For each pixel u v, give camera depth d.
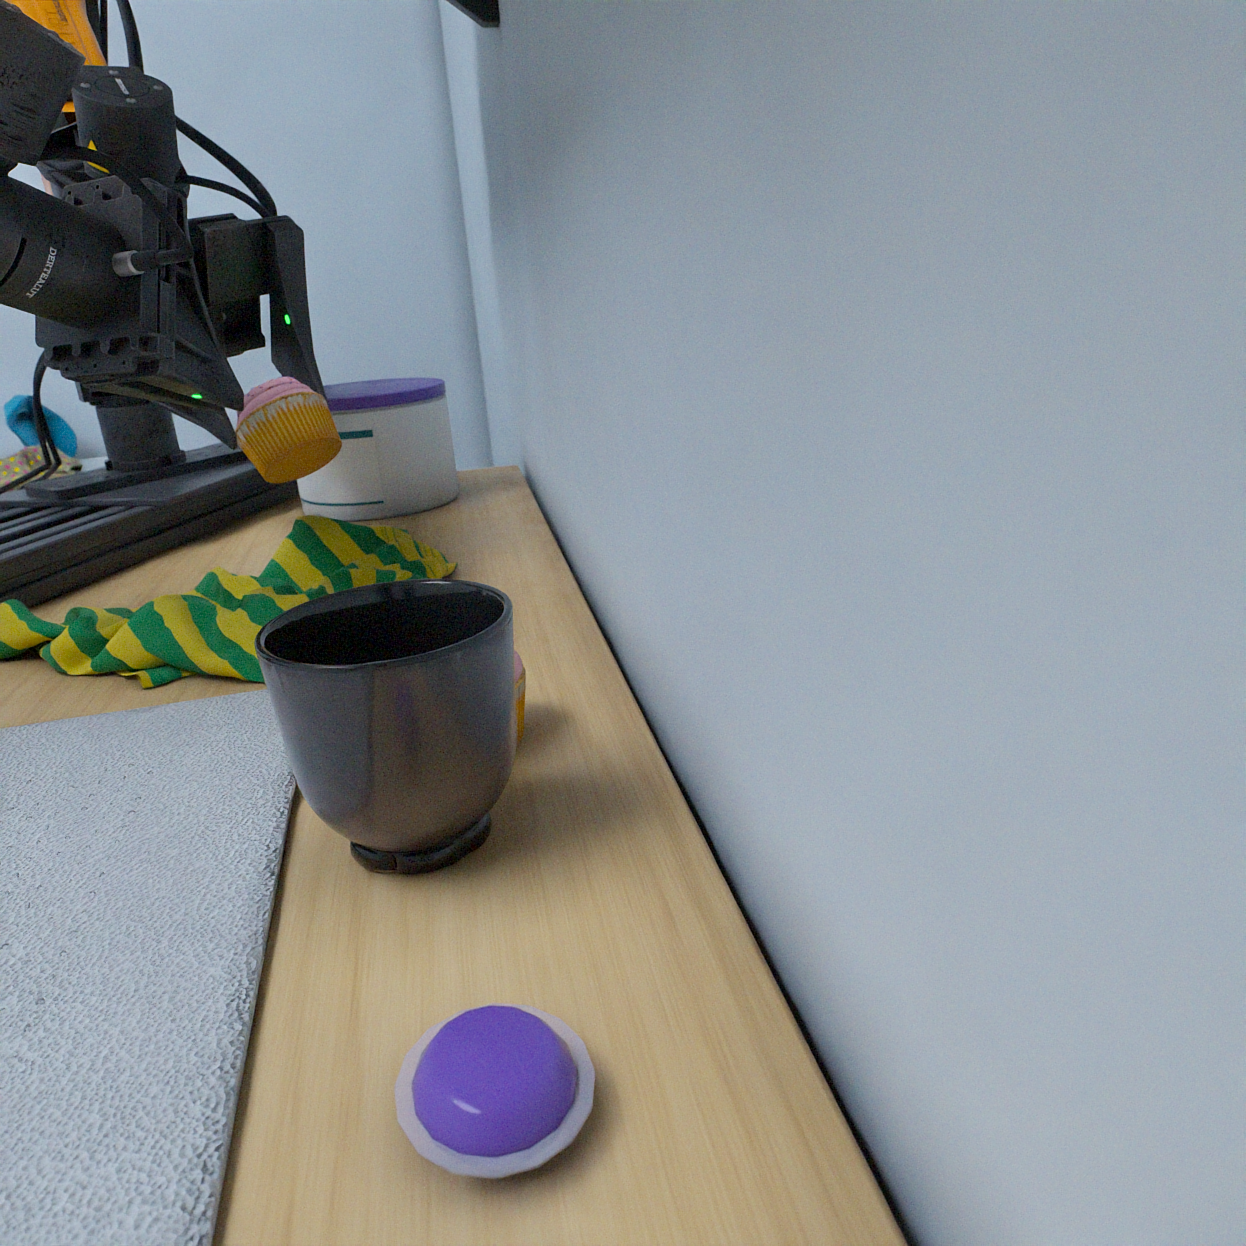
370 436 0.859
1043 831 0.149
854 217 0.185
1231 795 0.110
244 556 0.798
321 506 0.890
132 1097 0.257
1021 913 0.158
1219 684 0.110
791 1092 0.250
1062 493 0.133
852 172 0.184
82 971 0.308
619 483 0.485
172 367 0.510
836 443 0.208
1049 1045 0.155
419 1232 0.221
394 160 1.674
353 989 0.298
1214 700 0.111
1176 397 0.110
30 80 0.397
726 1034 0.270
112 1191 0.231
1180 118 0.104
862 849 0.225
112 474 0.882
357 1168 0.238
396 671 0.306
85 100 0.585
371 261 1.719
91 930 0.328
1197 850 0.116
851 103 0.180
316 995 0.297
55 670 0.579
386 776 0.321
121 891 0.348
